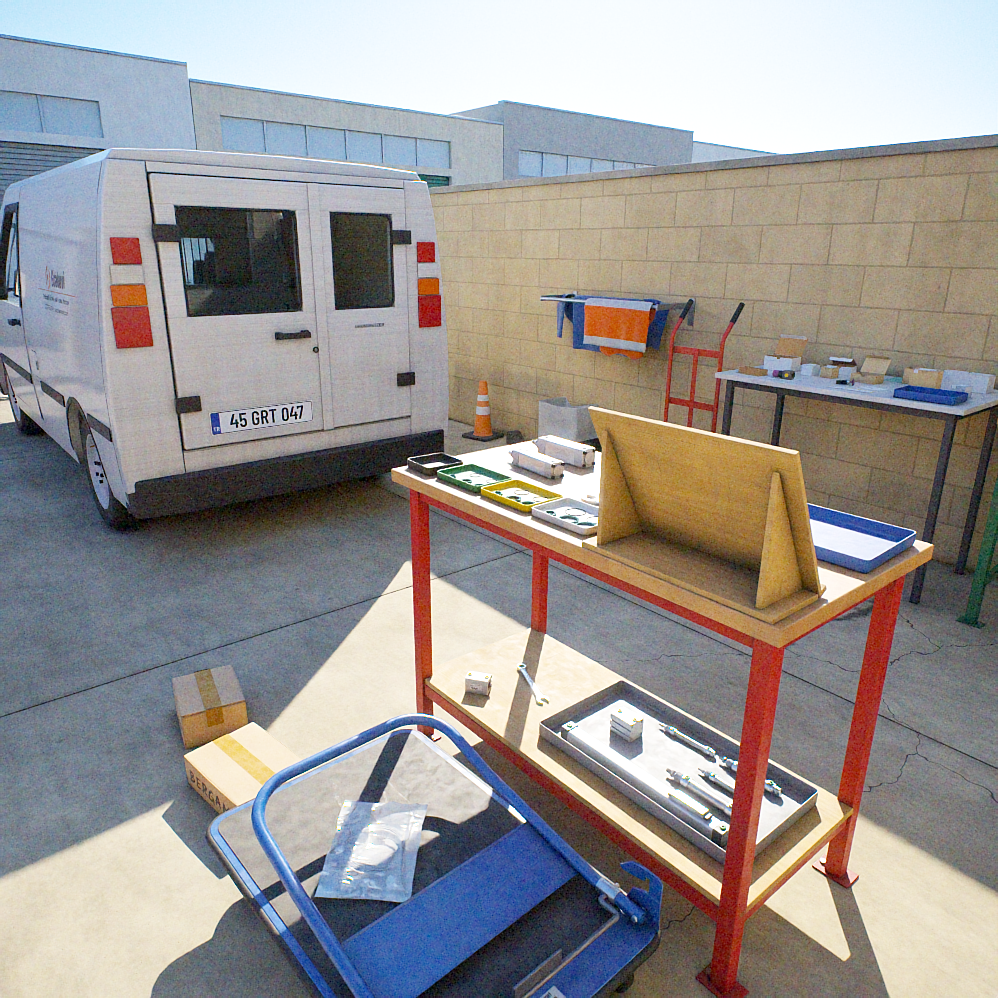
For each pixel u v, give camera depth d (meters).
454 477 1.999
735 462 1.255
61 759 2.247
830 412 4.015
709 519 1.414
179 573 3.531
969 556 3.622
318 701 2.544
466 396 6.498
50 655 2.816
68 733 2.367
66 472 5.087
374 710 2.497
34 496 4.596
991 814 2.057
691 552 1.499
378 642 2.928
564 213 5.203
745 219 4.173
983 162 3.263
